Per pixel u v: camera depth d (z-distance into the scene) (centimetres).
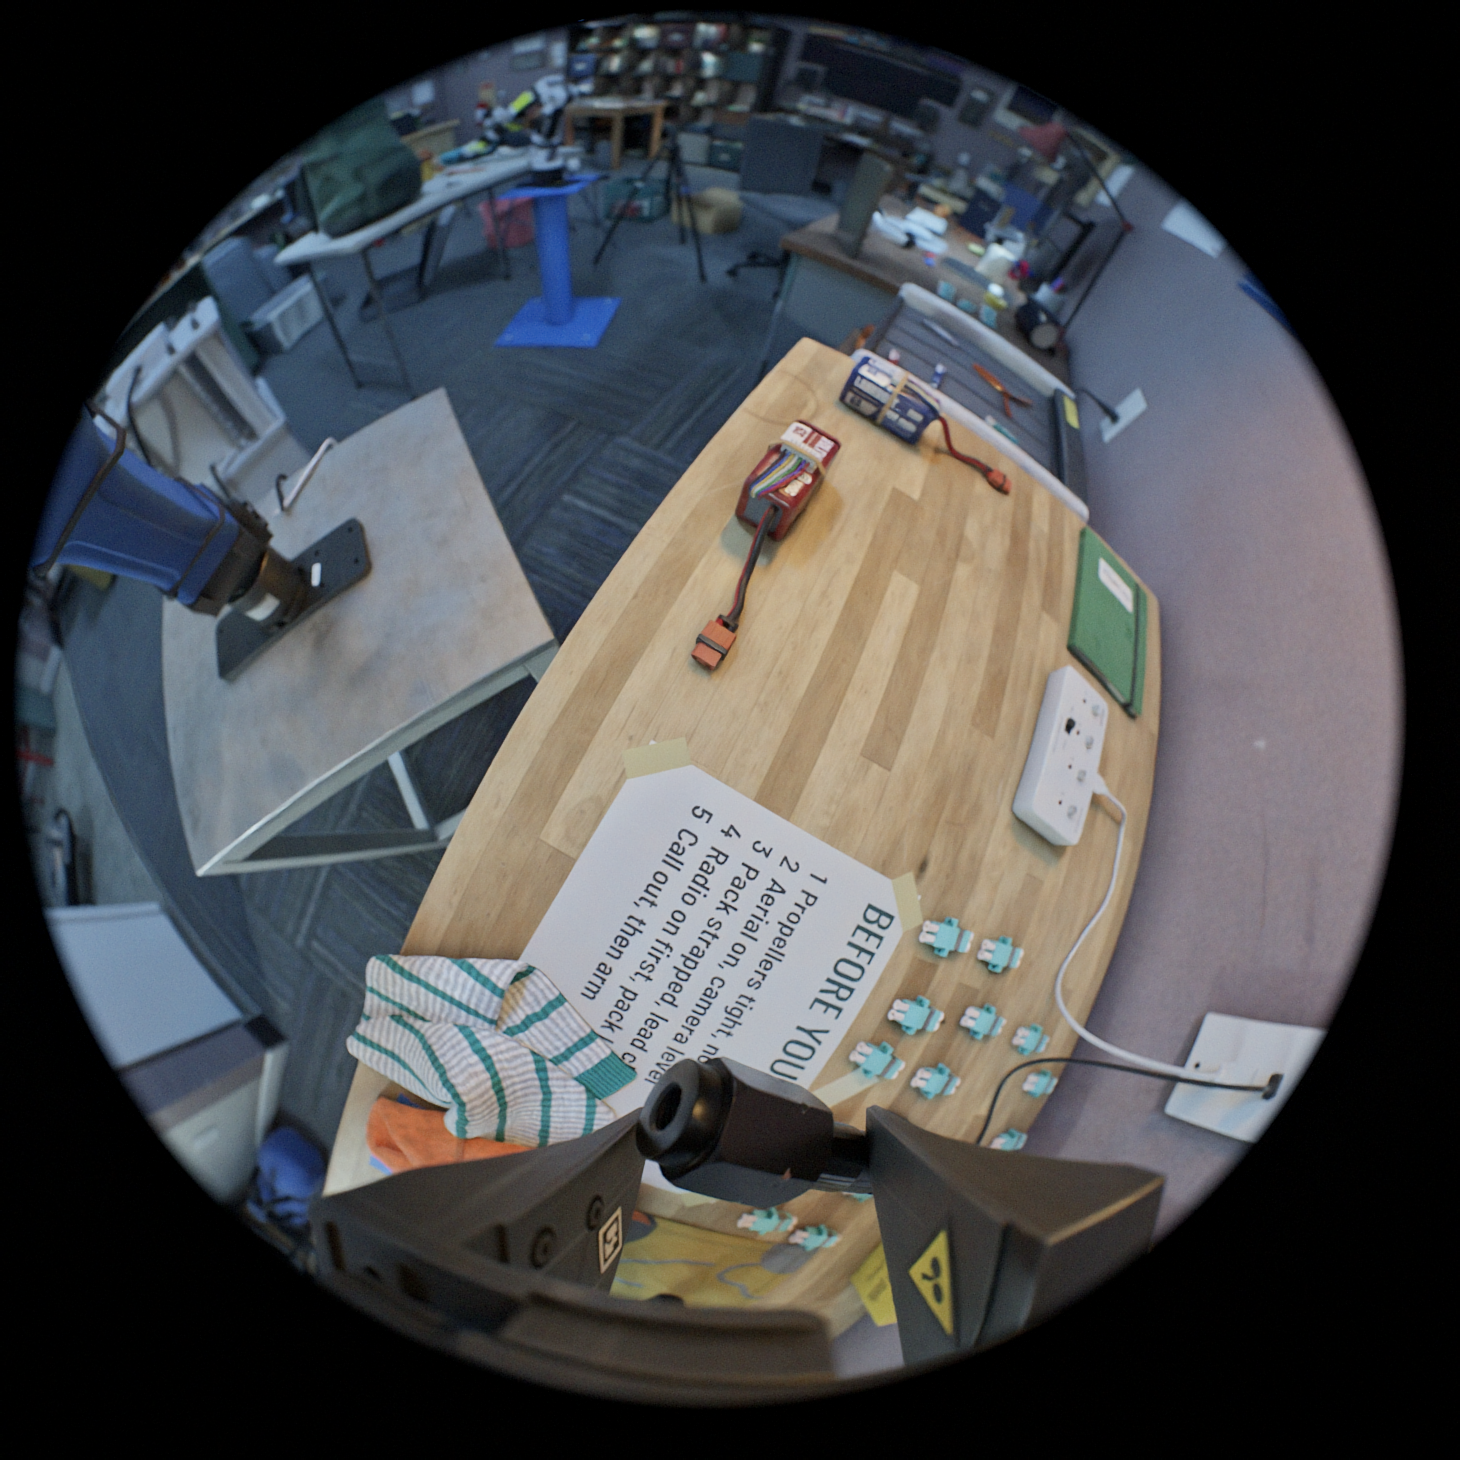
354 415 117.7
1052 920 23.0
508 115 45.8
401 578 31.4
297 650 28.7
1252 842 15.6
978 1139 18.7
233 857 25.8
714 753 22.5
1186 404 29.5
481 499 33.9
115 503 5.7
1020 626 27.4
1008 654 26.6
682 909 20.6
